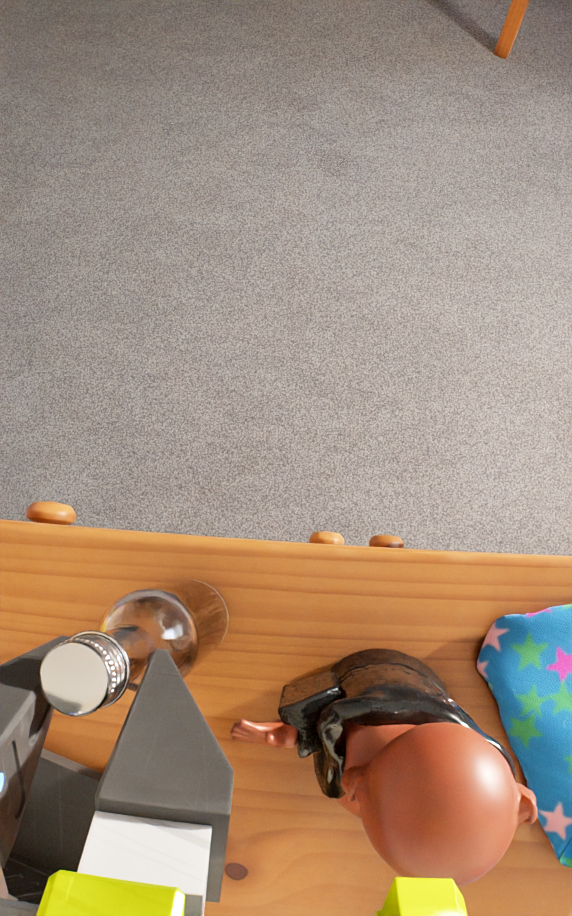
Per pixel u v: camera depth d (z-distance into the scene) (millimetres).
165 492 1139
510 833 155
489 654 258
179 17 1330
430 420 1135
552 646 254
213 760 120
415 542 1100
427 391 1145
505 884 249
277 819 260
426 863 150
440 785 155
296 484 1129
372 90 1264
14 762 124
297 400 1155
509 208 1200
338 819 258
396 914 96
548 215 1193
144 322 1198
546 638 255
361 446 1134
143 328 1196
